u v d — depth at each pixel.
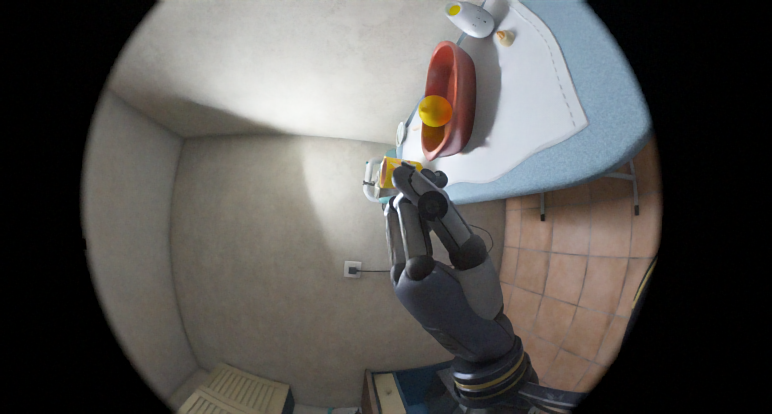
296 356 0.752
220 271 0.751
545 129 0.113
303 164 0.885
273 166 0.862
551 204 0.644
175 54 0.173
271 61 0.366
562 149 0.096
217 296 0.724
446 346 0.087
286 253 0.827
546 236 0.655
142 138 0.375
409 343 0.852
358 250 0.878
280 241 0.829
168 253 0.663
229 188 0.813
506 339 0.066
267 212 0.834
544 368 0.313
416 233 0.100
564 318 0.374
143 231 0.442
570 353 0.219
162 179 0.618
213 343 0.651
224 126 0.726
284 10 0.206
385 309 0.861
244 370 0.659
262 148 0.862
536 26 0.072
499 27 0.132
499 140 0.188
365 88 0.517
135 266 0.322
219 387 0.381
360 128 0.806
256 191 0.836
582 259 0.389
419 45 0.318
